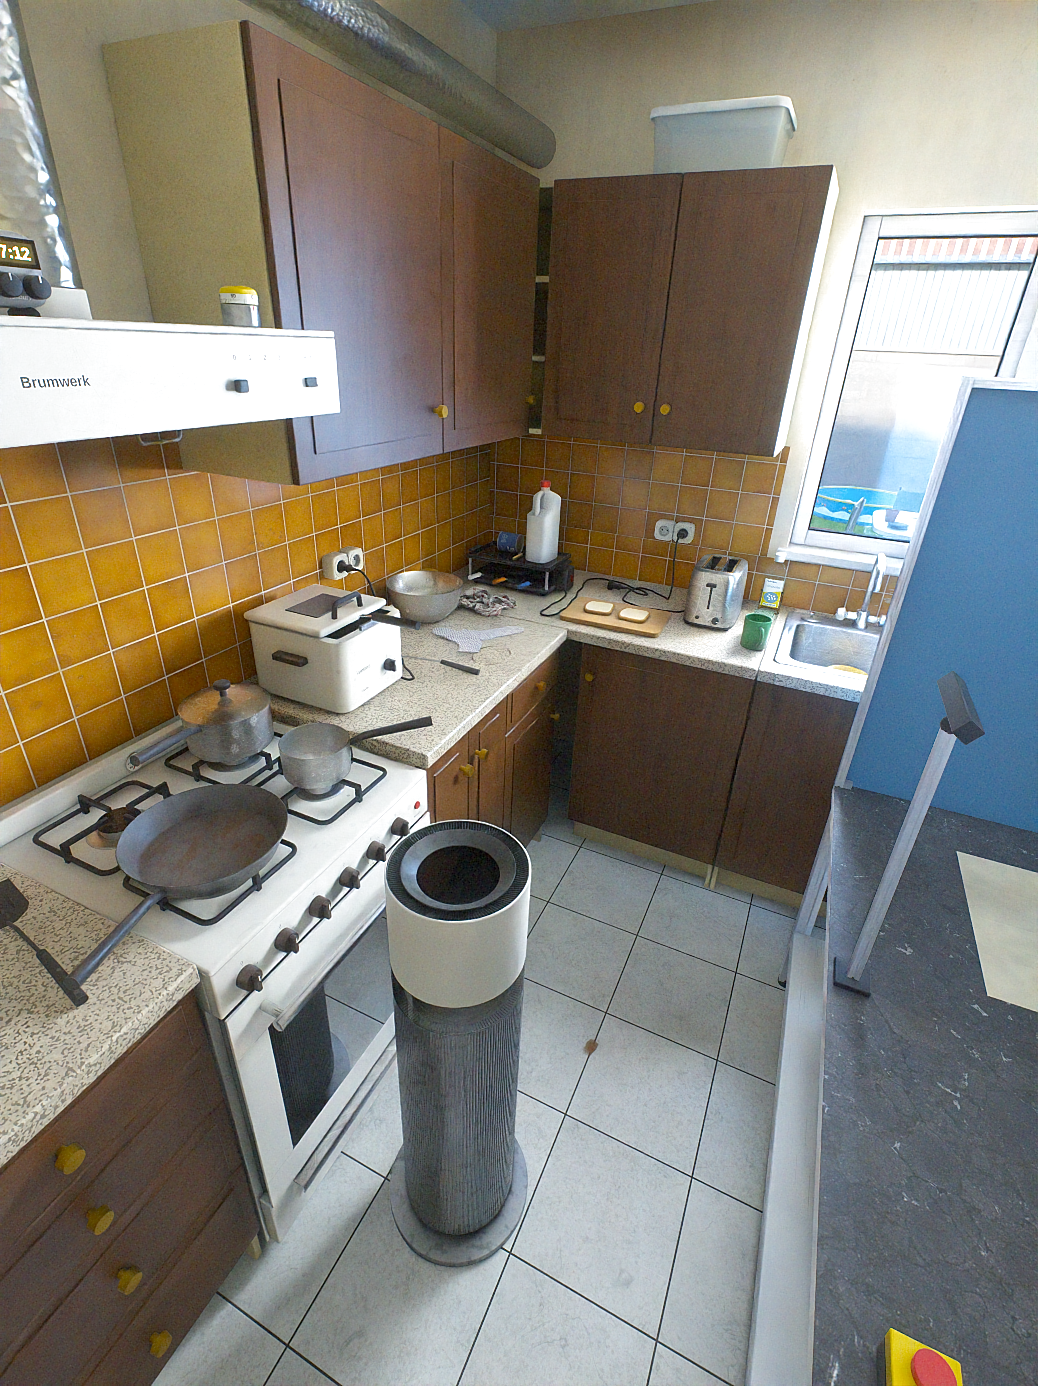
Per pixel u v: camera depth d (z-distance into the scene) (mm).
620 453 2472
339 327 1328
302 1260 1389
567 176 2191
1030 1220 873
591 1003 1959
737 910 2307
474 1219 1386
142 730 1508
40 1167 825
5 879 1102
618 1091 1730
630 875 2439
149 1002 912
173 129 1136
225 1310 1314
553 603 2360
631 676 2156
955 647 1505
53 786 1291
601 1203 1503
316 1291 1345
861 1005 1152
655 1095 1725
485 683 1800
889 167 1849
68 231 962
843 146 1872
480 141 2168
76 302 983
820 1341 758
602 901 2320
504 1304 1339
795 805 2091
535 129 2031
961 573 1441
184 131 1129
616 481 2520
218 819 1227
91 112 1143
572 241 1961
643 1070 1783
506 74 2149
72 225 1156
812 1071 1555
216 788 1249
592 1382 1243
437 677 1821
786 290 1790
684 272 1875
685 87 1968
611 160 2121
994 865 1486
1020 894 1408
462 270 1665
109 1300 987
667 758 2222
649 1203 1506
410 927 1011
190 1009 1007
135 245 1260
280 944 1109
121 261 1243
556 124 2145
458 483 2521
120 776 1396
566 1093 1720
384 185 1351
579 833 2612
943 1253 837
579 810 2481
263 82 1061
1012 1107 1005
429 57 1541
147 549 1417
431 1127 1234
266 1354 1260
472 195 1631
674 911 2291
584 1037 1862
